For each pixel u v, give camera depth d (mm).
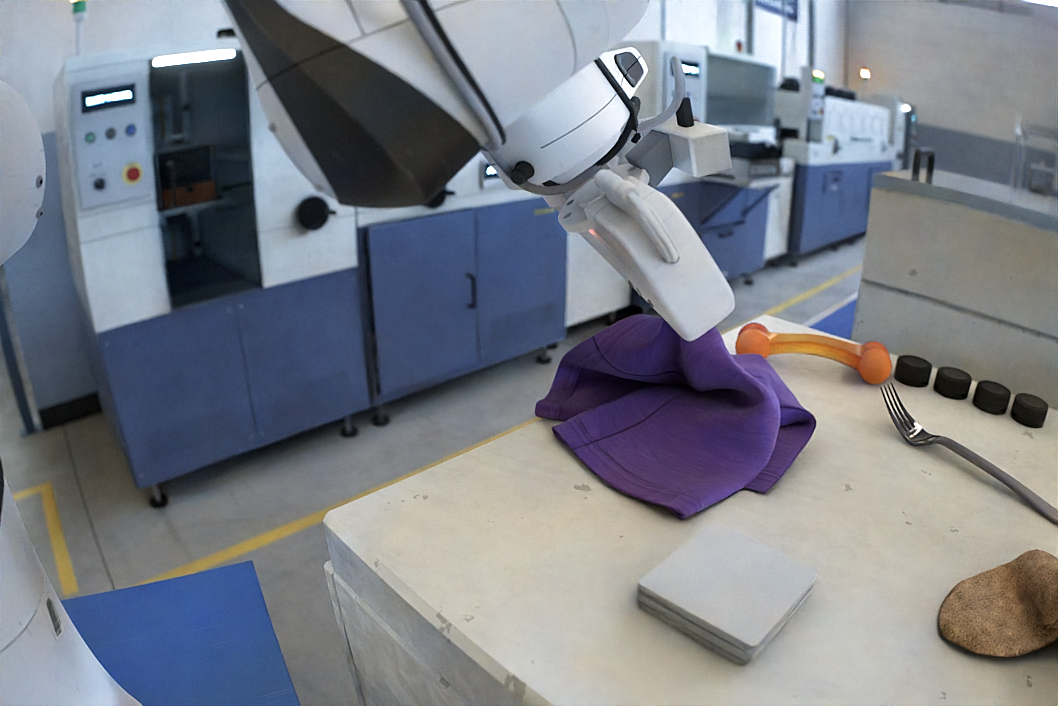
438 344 2444
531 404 2610
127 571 1564
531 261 2680
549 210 2667
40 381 2204
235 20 209
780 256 4945
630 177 366
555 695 261
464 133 241
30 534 1634
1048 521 340
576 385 548
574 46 246
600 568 342
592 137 342
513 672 274
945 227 661
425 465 2186
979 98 5676
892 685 245
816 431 477
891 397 528
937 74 5967
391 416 2504
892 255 724
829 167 4611
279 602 1535
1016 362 627
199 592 441
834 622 291
